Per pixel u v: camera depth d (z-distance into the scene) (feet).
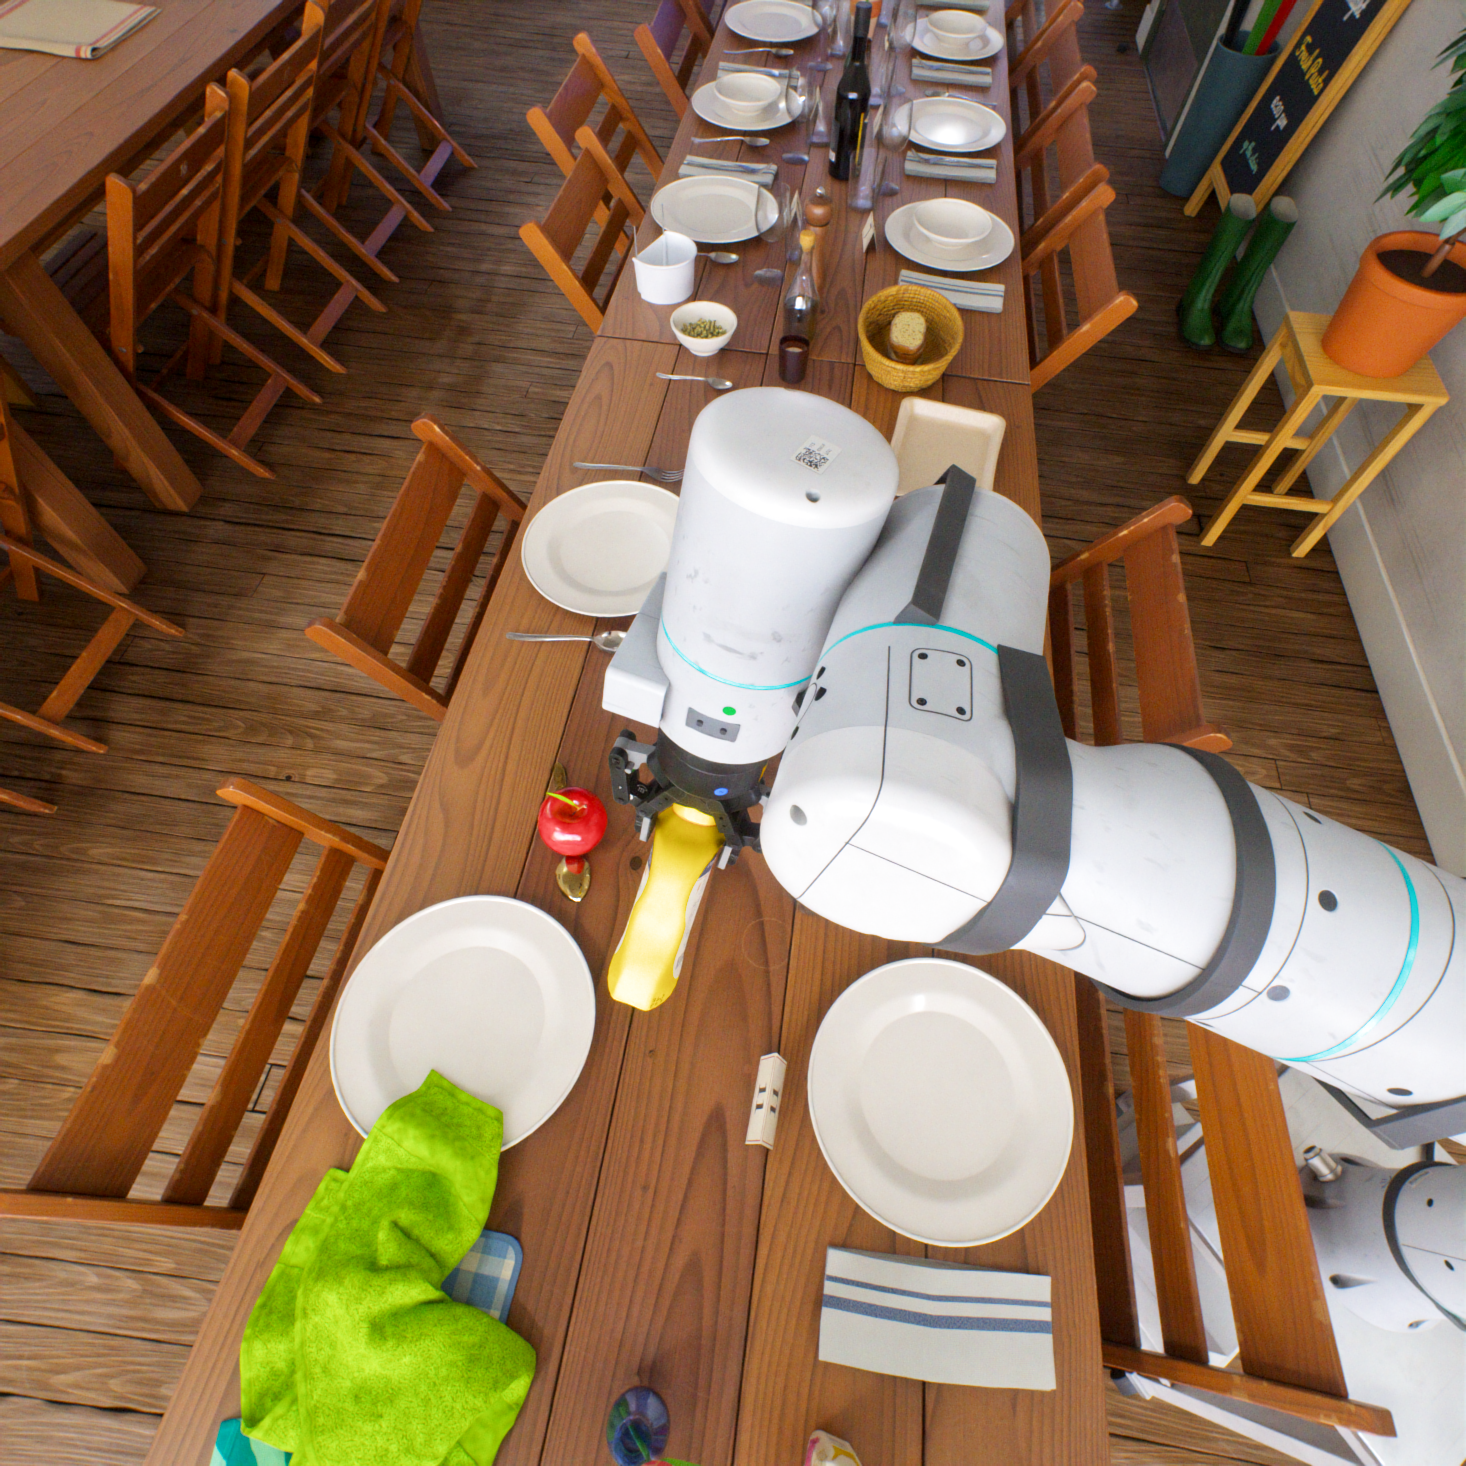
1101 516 7.817
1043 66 13.198
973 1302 2.452
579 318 9.219
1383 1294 2.697
